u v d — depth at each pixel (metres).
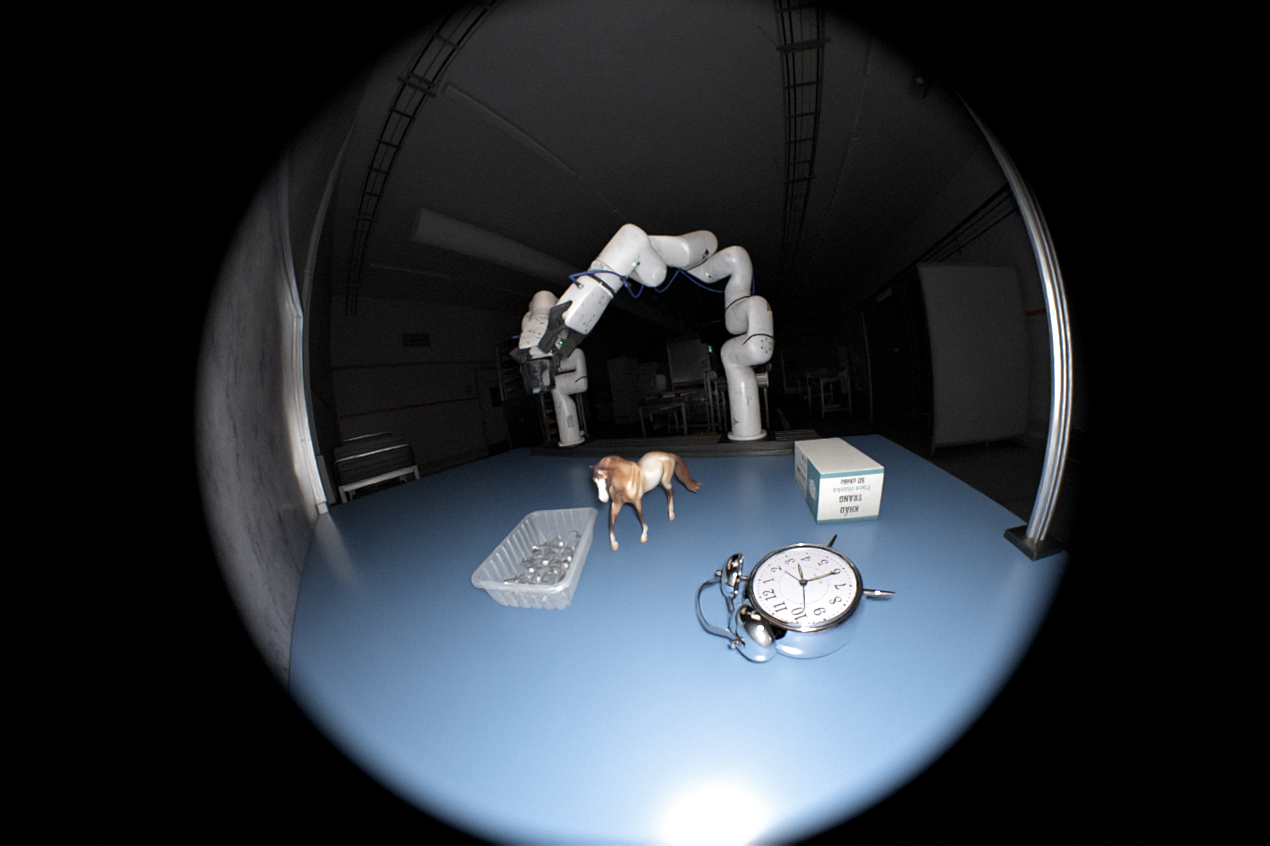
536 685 0.133
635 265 0.438
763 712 0.096
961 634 0.070
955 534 0.165
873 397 3.187
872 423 3.385
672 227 3.222
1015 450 1.013
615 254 0.405
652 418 3.790
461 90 0.681
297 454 0.356
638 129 1.477
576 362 1.013
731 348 0.678
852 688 0.087
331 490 0.744
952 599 0.102
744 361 0.657
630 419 6.757
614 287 0.440
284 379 0.308
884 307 2.839
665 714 0.109
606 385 9.667
